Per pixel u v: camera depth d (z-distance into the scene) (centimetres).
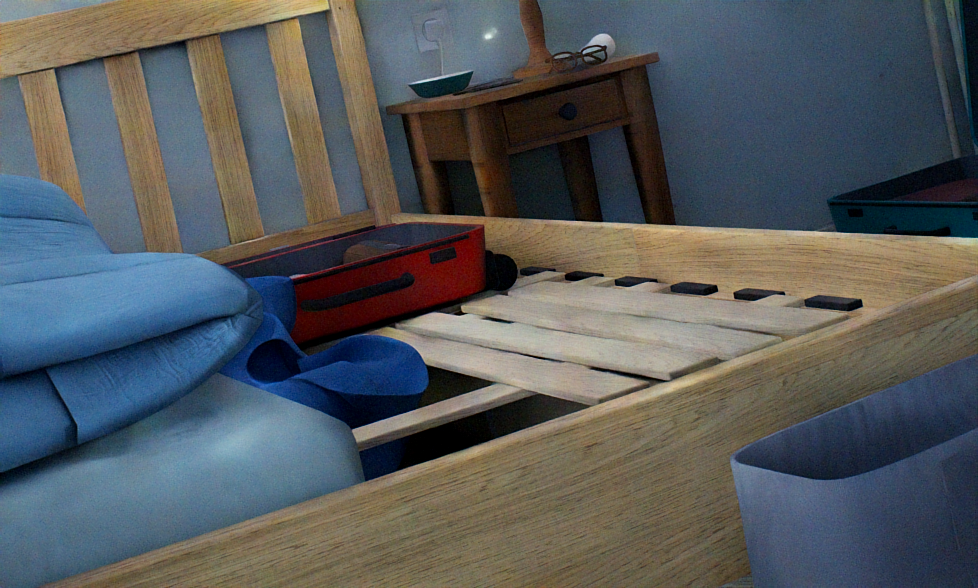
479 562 137.3
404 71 362.3
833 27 408.3
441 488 136.4
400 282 258.7
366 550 133.5
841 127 407.5
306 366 236.2
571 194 370.5
